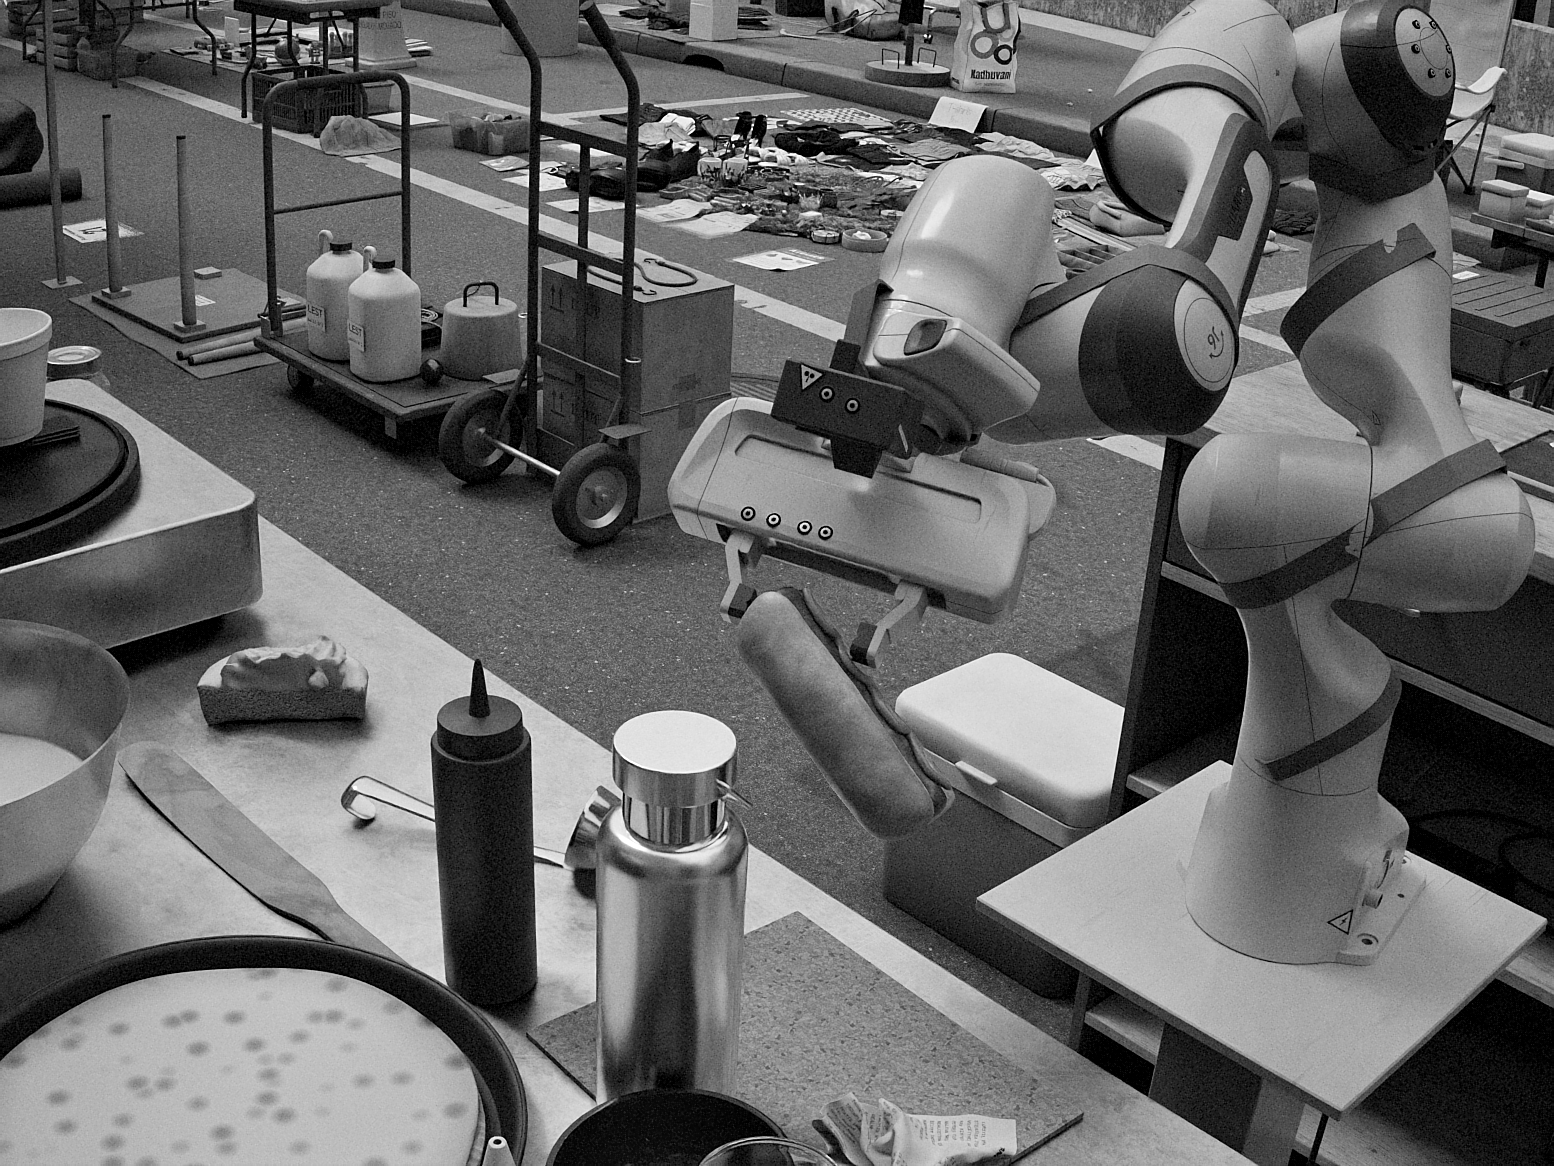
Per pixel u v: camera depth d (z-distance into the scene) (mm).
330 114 7857
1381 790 2113
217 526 1353
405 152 4553
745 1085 945
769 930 1076
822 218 6483
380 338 4131
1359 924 1342
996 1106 941
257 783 1192
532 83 3692
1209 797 1379
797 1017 1001
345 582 1489
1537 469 1815
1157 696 2101
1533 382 4658
